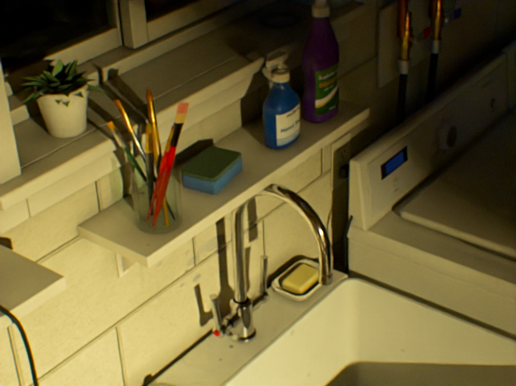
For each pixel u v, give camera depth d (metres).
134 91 1.523
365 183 1.942
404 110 2.212
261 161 1.591
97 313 1.539
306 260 1.963
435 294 1.928
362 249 2.003
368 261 2.007
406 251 1.927
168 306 1.690
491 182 2.088
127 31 1.605
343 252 2.176
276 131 1.602
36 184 1.288
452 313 1.921
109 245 1.404
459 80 2.232
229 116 1.669
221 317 1.841
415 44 2.134
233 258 1.699
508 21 2.555
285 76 1.577
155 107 1.468
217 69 1.587
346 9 1.815
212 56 1.637
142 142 1.484
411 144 2.061
